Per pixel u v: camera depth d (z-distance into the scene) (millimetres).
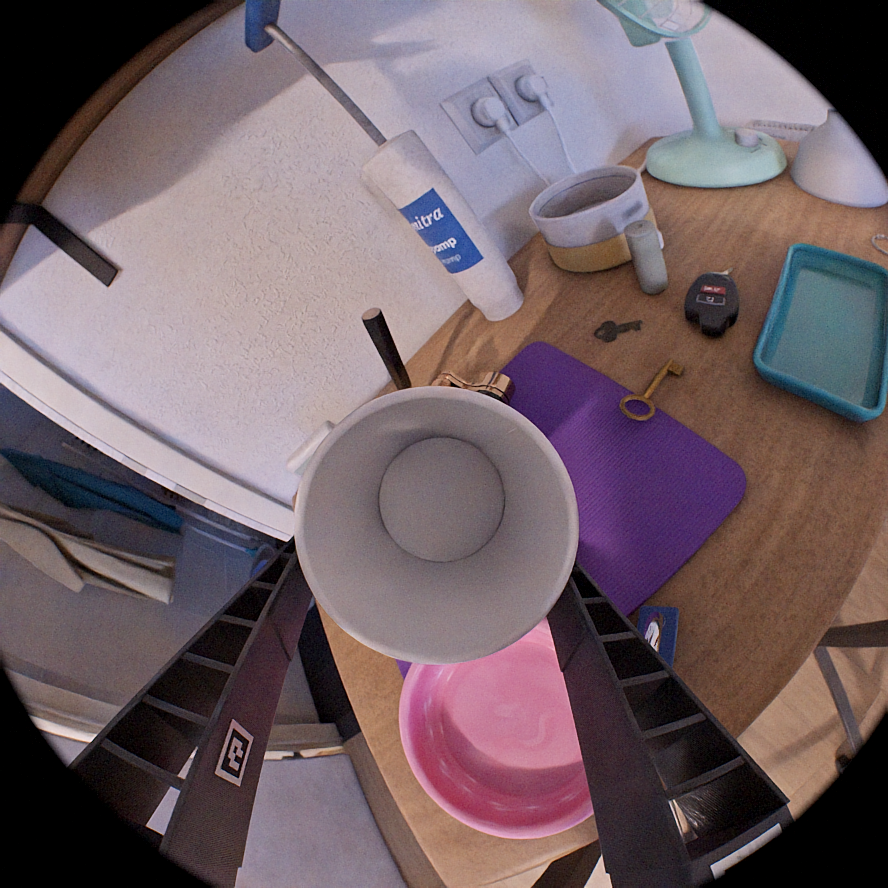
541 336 293
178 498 1567
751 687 96
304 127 229
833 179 136
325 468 92
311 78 199
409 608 110
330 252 315
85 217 157
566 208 324
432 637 95
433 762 139
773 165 193
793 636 95
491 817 106
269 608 68
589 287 289
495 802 117
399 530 157
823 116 225
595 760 53
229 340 304
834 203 151
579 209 325
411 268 368
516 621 90
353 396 413
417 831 131
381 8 171
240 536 1725
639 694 59
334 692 1202
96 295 201
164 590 915
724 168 224
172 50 107
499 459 142
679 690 53
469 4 195
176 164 186
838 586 90
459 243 268
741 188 230
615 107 352
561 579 86
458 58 241
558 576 87
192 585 1232
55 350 192
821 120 237
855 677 339
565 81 302
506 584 113
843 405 109
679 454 172
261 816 543
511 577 114
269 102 197
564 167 381
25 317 155
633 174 241
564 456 218
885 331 98
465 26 215
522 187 373
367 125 194
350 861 561
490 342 331
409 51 218
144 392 274
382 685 208
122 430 265
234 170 221
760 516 132
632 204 231
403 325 400
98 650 626
